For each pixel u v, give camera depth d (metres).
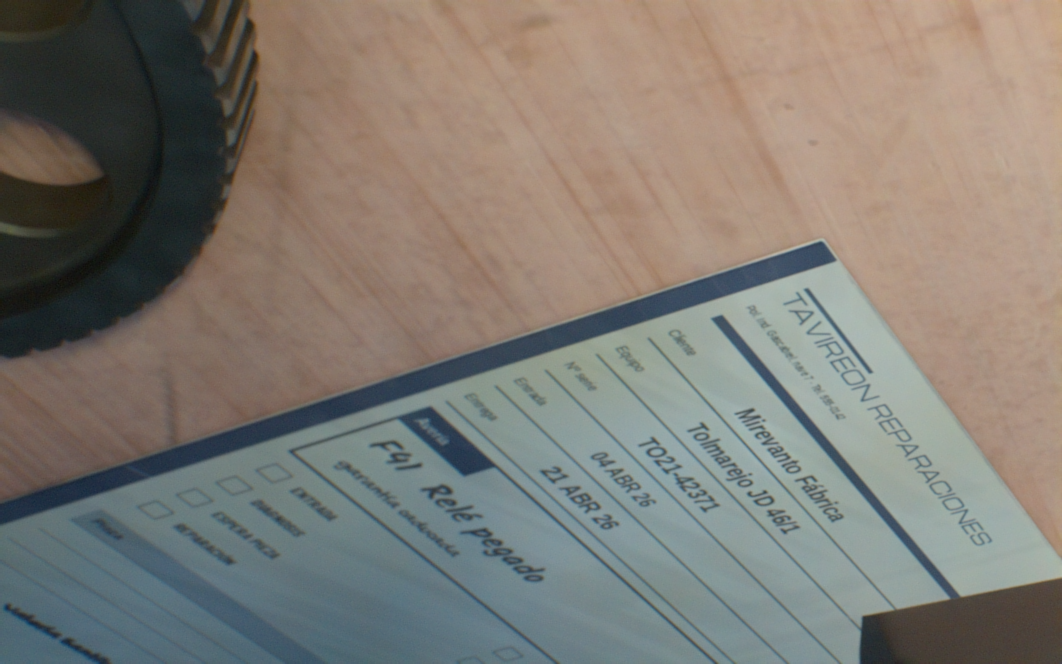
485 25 0.226
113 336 0.268
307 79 0.231
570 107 0.237
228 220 0.250
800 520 0.311
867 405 0.287
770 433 0.292
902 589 0.330
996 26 0.230
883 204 0.254
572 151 0.243
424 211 0.251
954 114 0.241
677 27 0.228
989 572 0.327
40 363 0.272
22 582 0.315
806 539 0.316
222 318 0.266
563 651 0.341
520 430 0.288
